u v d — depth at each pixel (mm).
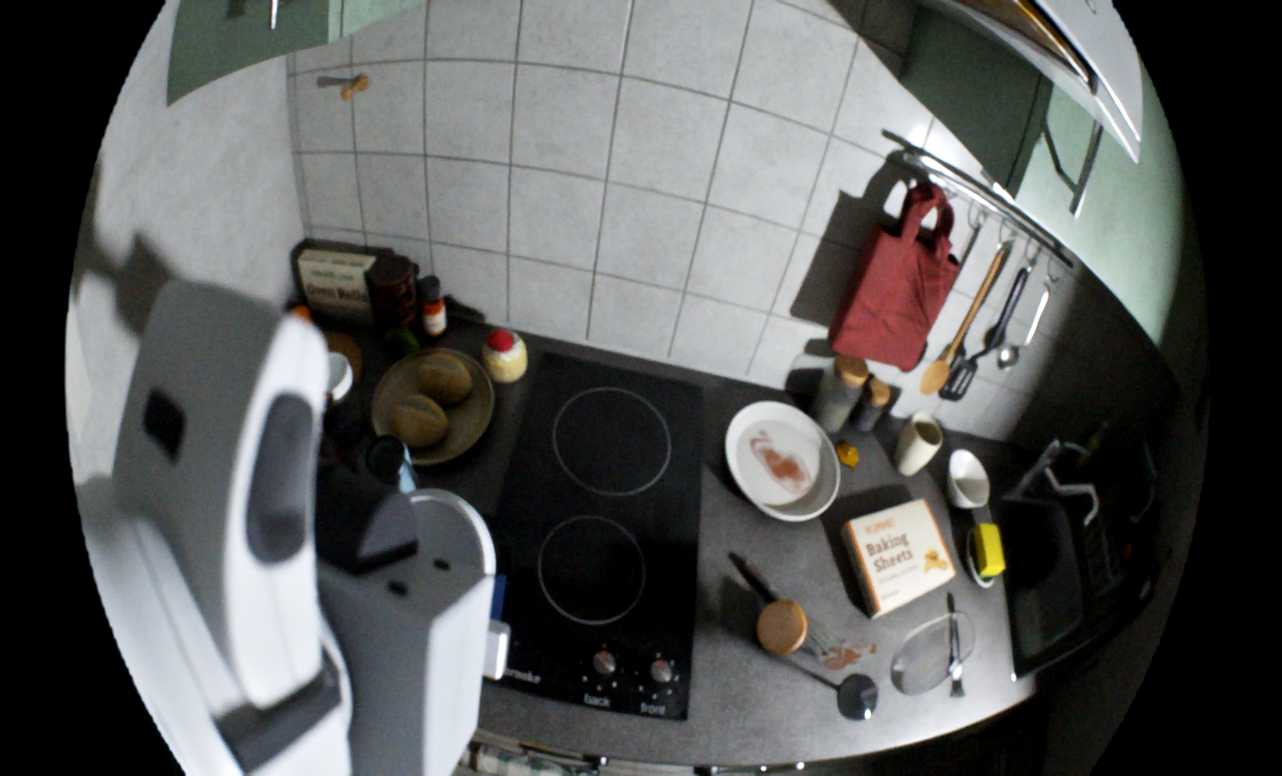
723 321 842
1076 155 248
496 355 785
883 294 678
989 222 630
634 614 603
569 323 883
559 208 738
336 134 659
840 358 798
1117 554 716
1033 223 602
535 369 846
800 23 513
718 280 791
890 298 691
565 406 800
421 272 840
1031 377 815
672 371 898
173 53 209
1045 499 840
